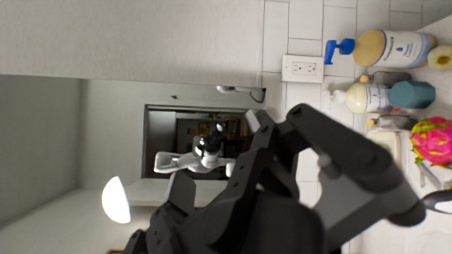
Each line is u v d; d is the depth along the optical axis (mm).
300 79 563
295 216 60
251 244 64
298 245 54
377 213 57
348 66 592
